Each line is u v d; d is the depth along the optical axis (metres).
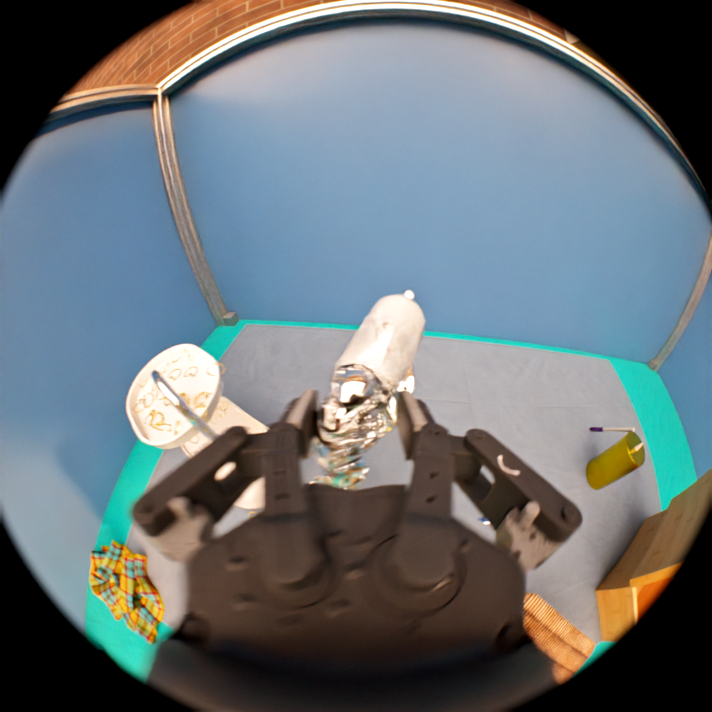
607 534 0.142
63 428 0.170
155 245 0.382
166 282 0.448
